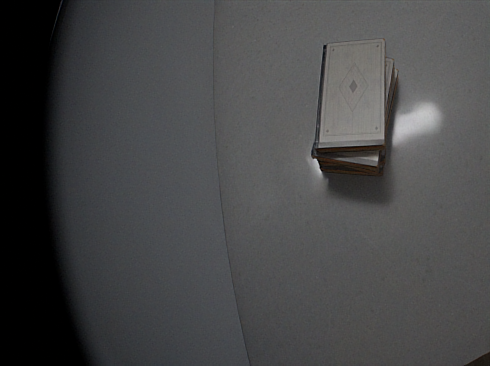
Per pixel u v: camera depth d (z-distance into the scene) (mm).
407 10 893
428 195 732
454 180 742
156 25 541
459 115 791
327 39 869
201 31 803
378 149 674
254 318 643
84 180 266
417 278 676
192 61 715
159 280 398
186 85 661
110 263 287
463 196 730
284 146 773
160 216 452
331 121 677
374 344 633
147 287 360
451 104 801
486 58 841
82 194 256
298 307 655
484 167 750
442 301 660
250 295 660
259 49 868
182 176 566
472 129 780
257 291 663
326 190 738
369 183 742
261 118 798
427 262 686
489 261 684
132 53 437
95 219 275
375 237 704
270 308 652
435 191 735
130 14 435
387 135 778
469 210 720
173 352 369
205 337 479
